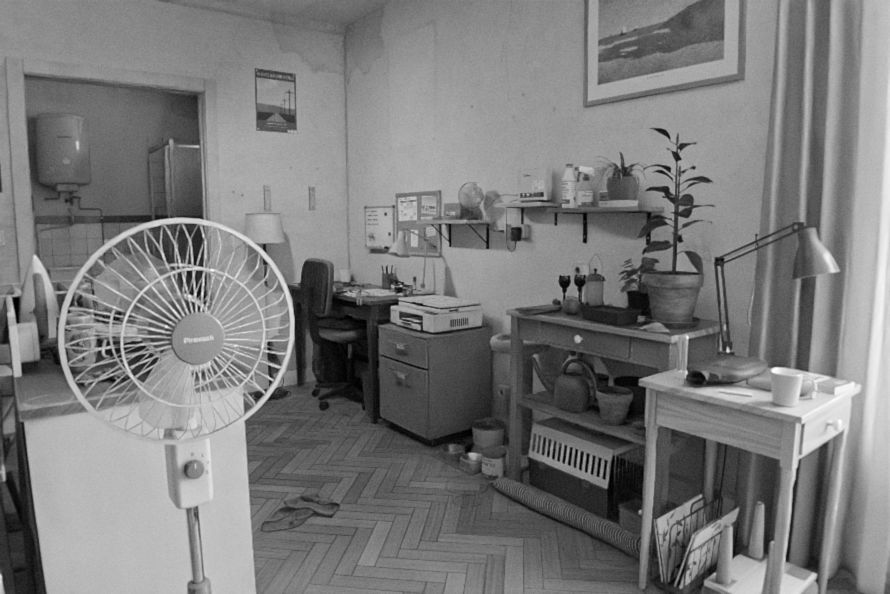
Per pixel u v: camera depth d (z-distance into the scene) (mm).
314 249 4372
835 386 1619
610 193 2446
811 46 1775
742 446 1586
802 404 1533
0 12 3062
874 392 1796
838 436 1723
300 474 2787
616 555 2083
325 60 4272
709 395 1630
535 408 2519
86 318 1290
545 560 2060
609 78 2560
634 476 2567
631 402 2379
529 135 2982
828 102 1739
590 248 2741
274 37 4024
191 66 3714
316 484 2680
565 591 1879
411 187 3828
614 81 2542
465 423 3240
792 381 1492
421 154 3714
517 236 3010
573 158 2775
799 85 1901
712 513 2339
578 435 2485
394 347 3253
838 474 1734
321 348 4227
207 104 3785
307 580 1943
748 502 2069
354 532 2258
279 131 4114
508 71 3059
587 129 2696
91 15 3337
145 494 1199
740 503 2108
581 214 2766
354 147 4359
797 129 1920
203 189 3882
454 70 3397
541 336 2461
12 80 3123
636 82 2457
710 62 2196
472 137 3323
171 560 1243
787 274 1987
